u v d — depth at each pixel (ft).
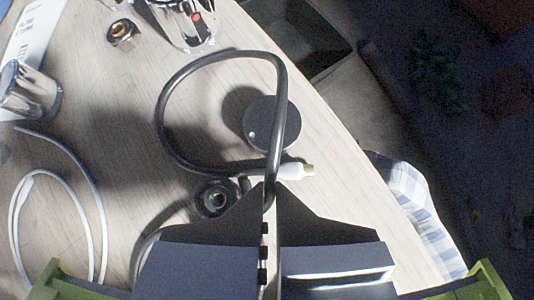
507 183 3.038
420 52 3.358
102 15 0.703
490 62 3.449
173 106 0.622
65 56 0.682
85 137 0.620
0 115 0.650
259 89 0.620
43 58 0.692
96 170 0.601
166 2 0.438
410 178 0.691
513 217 2.795
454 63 3.140
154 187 0.587
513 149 3.133
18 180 0.609
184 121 0.613
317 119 0.600
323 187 0.572
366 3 3.704
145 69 0.647
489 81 3.159
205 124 0.609
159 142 0.607
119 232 0.569
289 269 0.217
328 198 0.567
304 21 3.235
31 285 0.530
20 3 0.799
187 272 0.212
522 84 2.391
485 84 3.273
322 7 3.701
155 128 0.614
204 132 0.606
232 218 0.306
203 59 0.615
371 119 3.336
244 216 0.312
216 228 0.281
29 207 0.590
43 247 0.565
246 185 0.558
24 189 0.572
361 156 0.580
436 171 2.988
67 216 0.581
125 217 0.576
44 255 0.560
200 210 0.492
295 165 0.546
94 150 0.612
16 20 0.753
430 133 2.970
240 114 0.610
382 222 0.550
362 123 3.331
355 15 3.658
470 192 3.068
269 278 0.539
